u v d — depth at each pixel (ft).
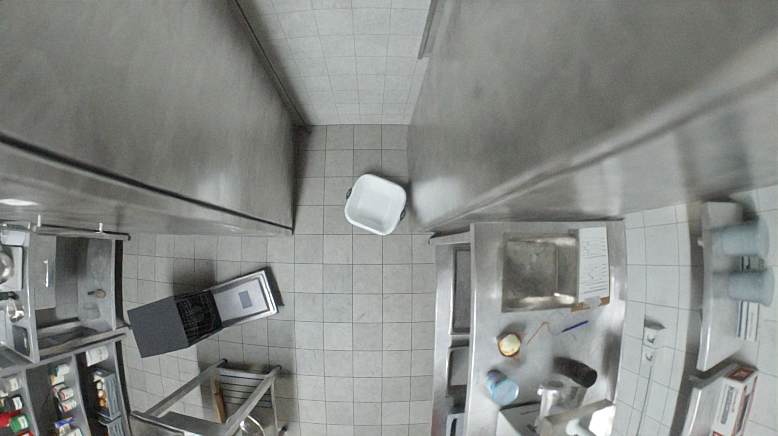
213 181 2.715
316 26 3.191
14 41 0.562
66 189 1.029
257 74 3.672
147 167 1.714
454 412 4.615
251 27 2.856
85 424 3.593
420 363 5.624
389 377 5.584
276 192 4.827
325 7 2.864
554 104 1.023
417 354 5.652
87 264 5.209
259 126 3.925
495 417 2.747
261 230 4.129
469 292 5.183
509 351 2.606
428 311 5.775
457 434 4.774
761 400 0.743
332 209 6.055
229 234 5.016
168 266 5.875
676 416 1.591
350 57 3.892
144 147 1.663
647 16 0.468
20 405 2.311
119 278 5.816
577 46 0.808
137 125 1.565
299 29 3.224
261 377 4.936
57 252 4.667
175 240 5.958
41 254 3.278
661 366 2.003
